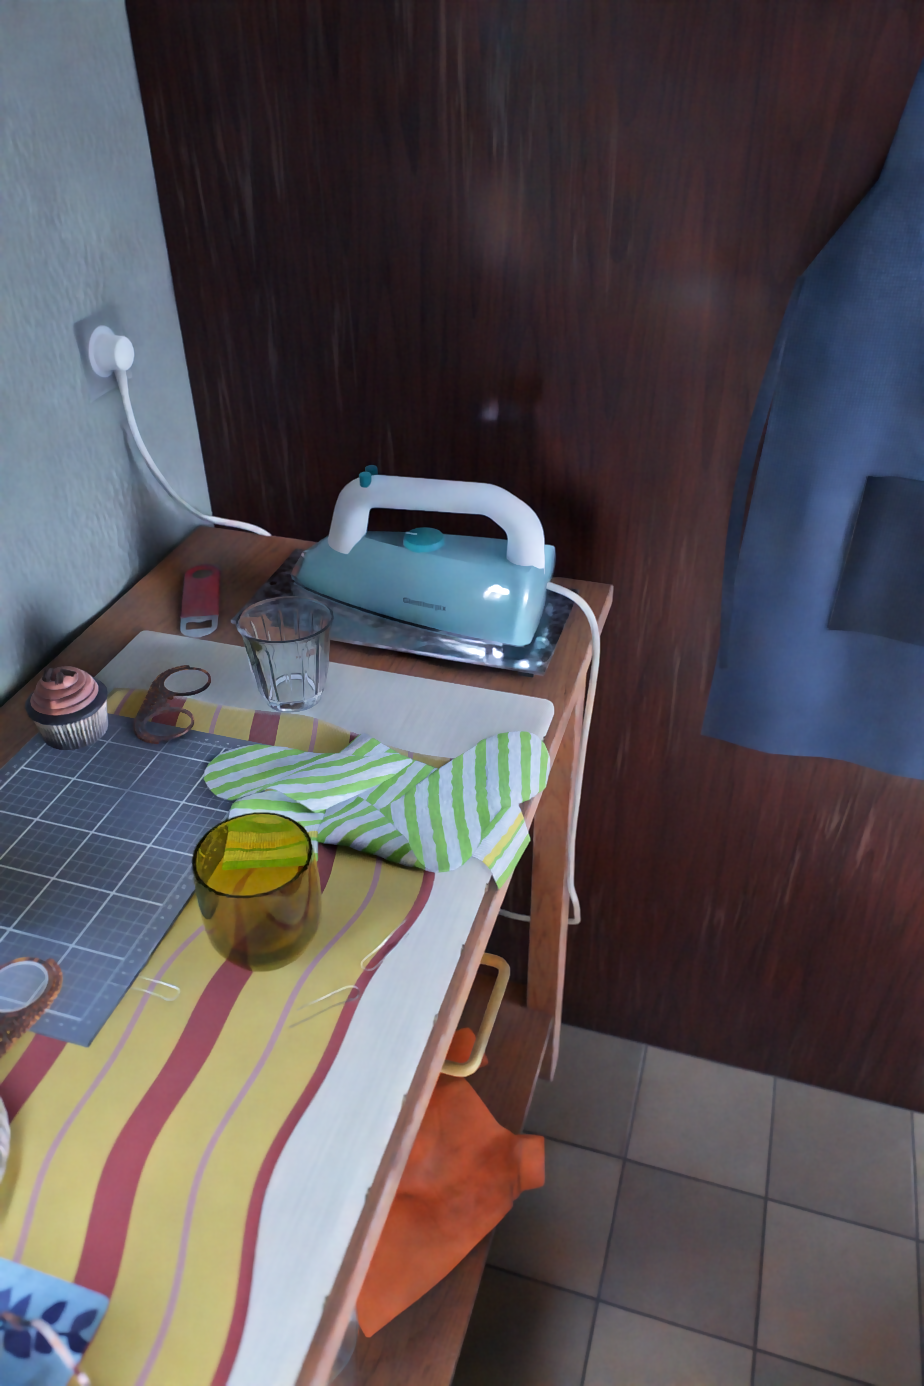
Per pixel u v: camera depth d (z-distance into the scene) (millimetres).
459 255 1028
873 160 879
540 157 955
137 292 1080
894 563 1026
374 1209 584
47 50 900
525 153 957
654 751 1311
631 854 1426
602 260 990
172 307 1146
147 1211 562
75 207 968
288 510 1265
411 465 1179
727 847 1367
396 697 937
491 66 924
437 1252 1216
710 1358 1291
